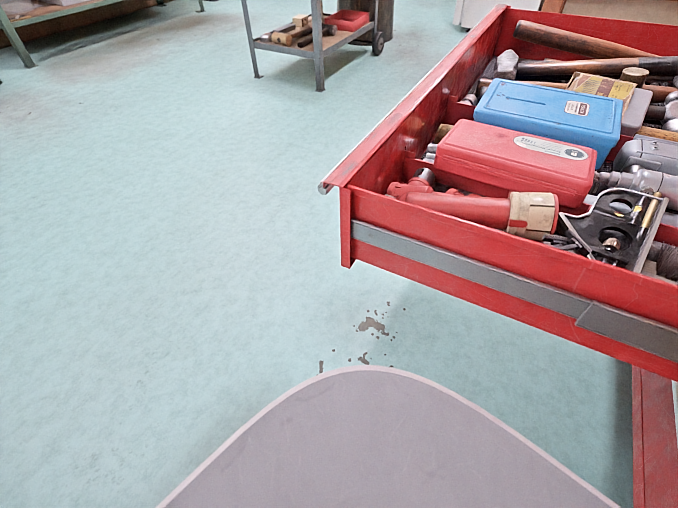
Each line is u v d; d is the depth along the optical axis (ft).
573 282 0.984
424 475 0.749
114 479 2.177
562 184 1.297
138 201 4.059
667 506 1.473
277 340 2.821
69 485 2.157
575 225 1.285
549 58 2.645
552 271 0.993
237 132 5.143
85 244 3.587
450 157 1.445
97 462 2.241
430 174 1.510
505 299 1.143
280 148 4.827
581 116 1.543
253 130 5.179
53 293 3.164
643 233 1.212
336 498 0.721
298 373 2.631
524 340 2.800
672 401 1.682
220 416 2.426
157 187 4.241
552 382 2.567
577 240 1.127
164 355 2.741
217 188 4.216
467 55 2.049
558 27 2.592
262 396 2.517
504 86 1.749
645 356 1.027
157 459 2.250
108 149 4.851
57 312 3.024
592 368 2.636
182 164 4.578
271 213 3.892
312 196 4.092
